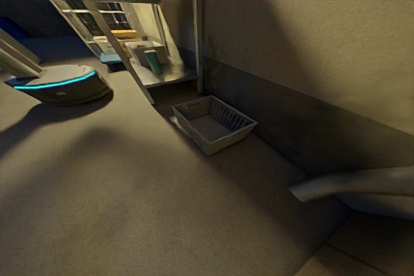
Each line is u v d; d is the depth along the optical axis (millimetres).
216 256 350
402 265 246
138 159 589
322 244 369
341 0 236
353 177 300
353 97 290
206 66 790
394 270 244
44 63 1795
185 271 329
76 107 925
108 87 1046
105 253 354
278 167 560
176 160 585
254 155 608
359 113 296
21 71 720
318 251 354
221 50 593
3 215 421
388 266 254
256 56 451
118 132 726
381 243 299
